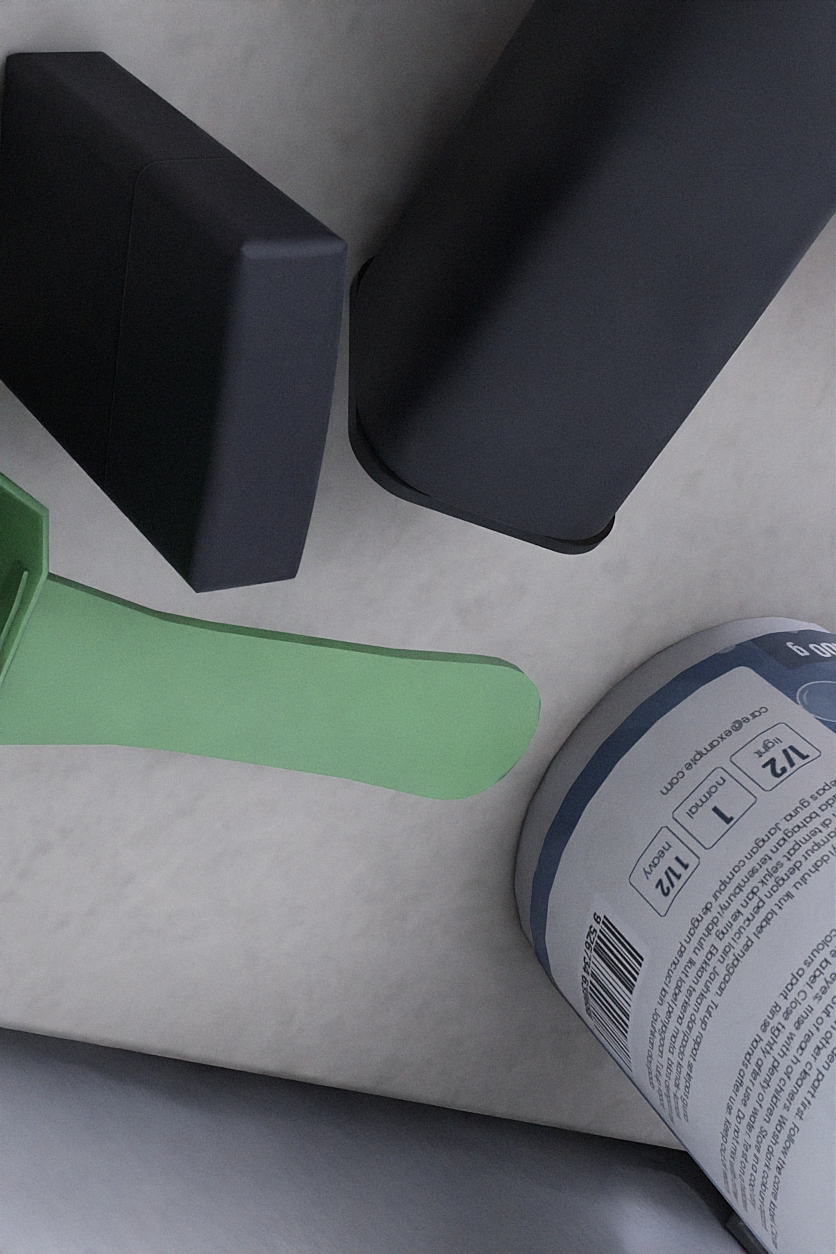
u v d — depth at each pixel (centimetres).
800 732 34.3
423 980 37.6
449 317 26.7
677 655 36.3
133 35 26.6
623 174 25.1
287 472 23.5
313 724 28.6
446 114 29.4
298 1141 39.1
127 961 34.0
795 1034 31.6
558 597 34.8
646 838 34.5
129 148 23.8
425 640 33.8
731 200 25.4
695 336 26.6
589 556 34.7
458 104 29.4
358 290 29.2
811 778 33.5
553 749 36.4
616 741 35.6
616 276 25.9
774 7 23.8
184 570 23.8
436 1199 40.1
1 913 32.2
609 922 34.8
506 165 26.1
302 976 36.1
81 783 31.8
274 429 23.1
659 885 34.0
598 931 35.0
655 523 35.0
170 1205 34.8
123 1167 35.1
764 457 35.6
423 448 27.5
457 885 36.9
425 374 27.1
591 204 25.4
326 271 22.6
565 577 34.6
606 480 28.0
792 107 24.7
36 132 25.4
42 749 31.1
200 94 27.4
